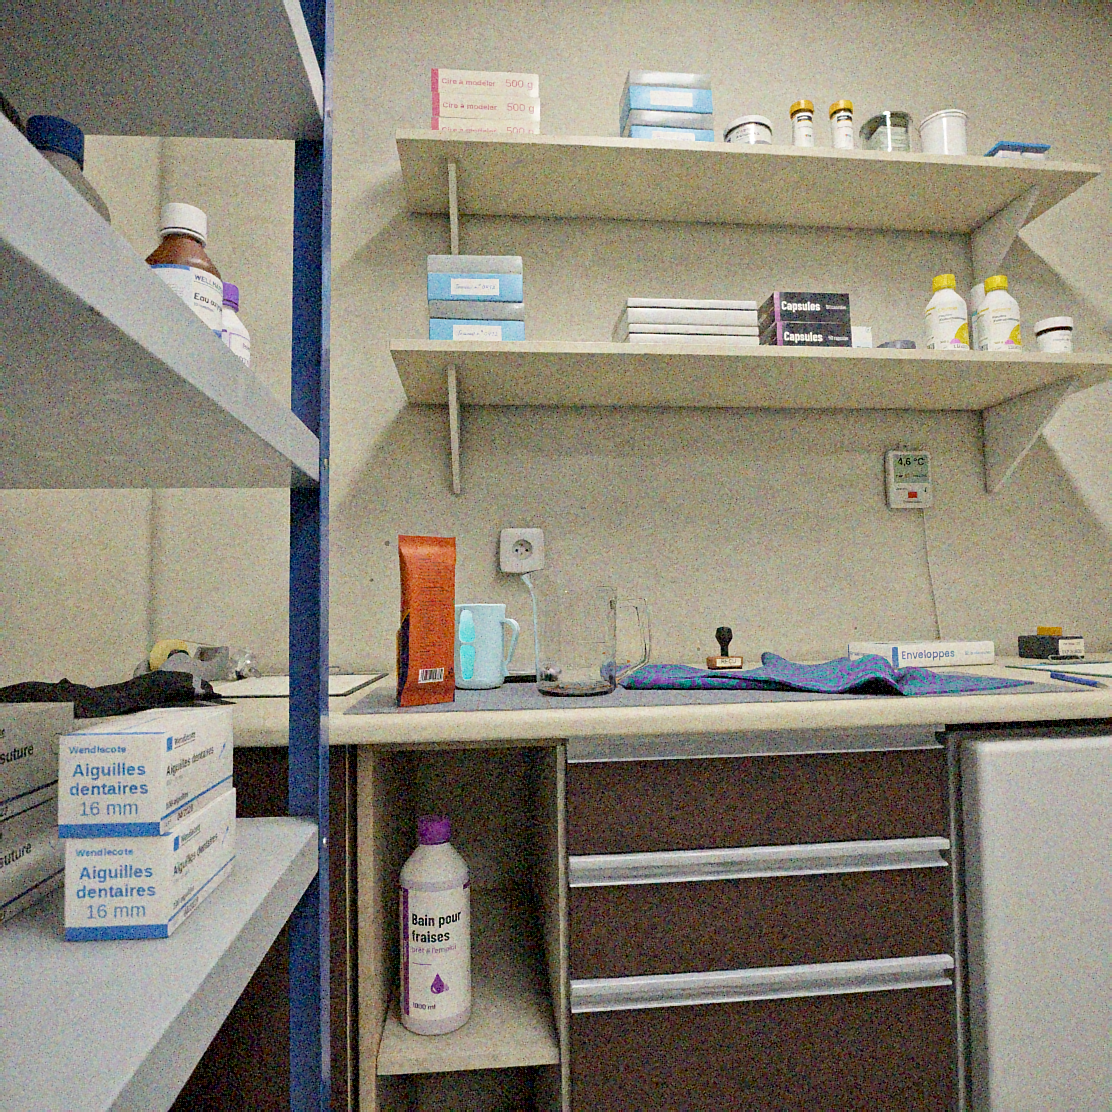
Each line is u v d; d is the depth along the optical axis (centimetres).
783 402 147.0
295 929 71.9
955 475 154.1
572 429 147.3
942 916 90.2
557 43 152.3
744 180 137.2
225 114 72.4
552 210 146.9
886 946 89.3
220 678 126.7
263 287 143.6
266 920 52.5
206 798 52.6
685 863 86.8
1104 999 87.2
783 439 151.1
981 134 159.9
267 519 140.8
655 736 87.4
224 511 140.2
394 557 142.5
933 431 154.2
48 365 36.1
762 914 88.2
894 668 126.2
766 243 153.6
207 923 47.6
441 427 144.9
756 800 89.0
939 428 154.4
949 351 122.1
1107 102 163.4
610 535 146.6
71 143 60.3
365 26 148.9
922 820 90.7
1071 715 89.2
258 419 52.1
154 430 49.7
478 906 130.8
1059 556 155.0
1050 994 86.7
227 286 63.5
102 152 120.5
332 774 84.9
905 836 90.4
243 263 143.5
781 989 88.3
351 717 82.2
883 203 145.5
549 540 145.4
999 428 149.9
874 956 89.1
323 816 70.6
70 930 44.8
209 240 143.2
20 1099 30.1
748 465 150.1
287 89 69.1
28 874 50.3
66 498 109.9
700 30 155.5
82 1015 36.6
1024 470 155.6
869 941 89.1
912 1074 88.6
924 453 151.4
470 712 83.9
